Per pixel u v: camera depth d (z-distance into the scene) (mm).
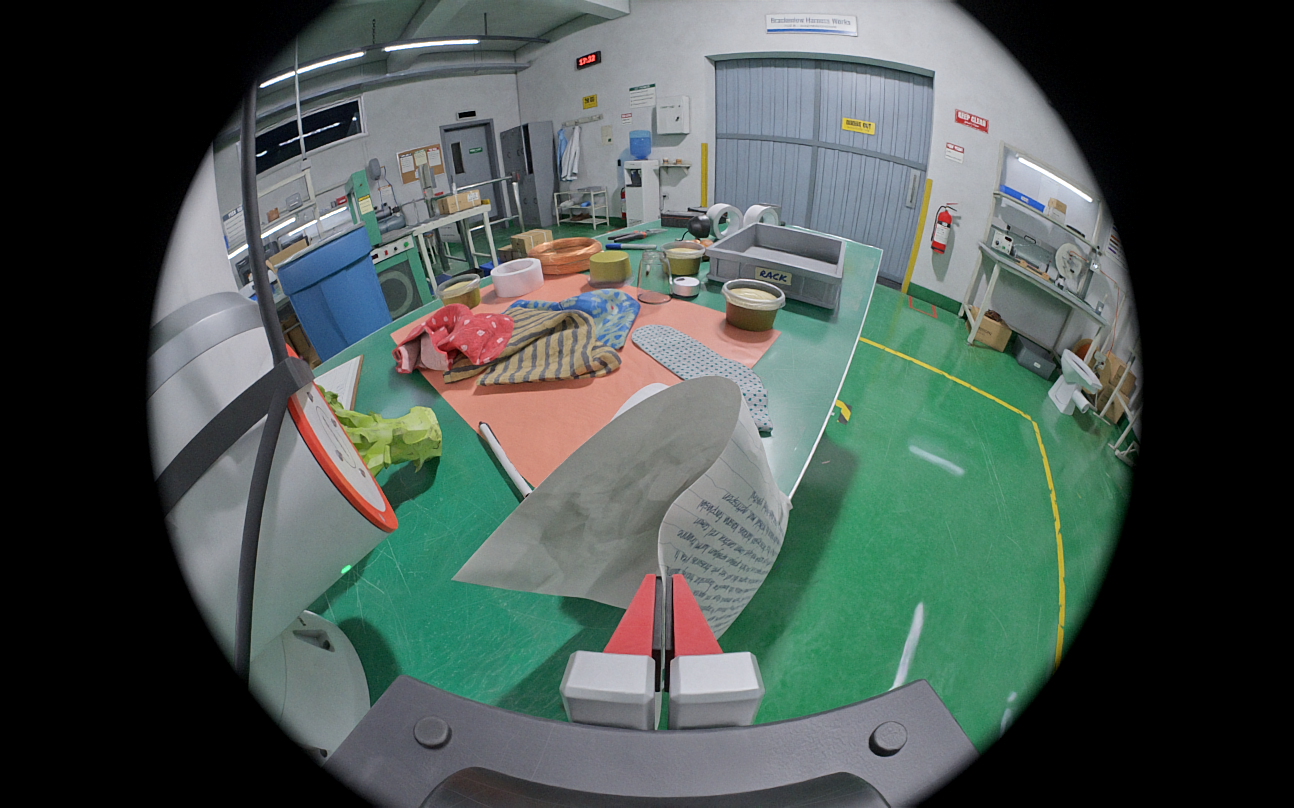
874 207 2632
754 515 121
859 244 993
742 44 2149
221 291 62
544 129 4136
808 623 756
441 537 242
